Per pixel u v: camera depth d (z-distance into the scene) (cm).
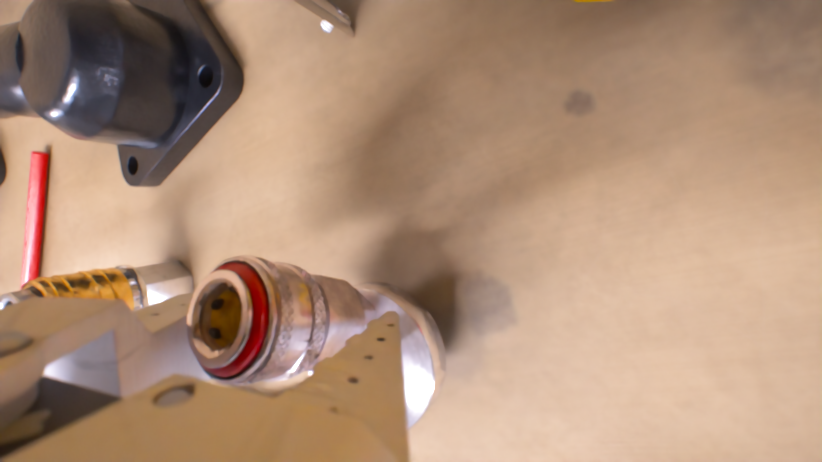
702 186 10.8
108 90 15.6
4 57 16.5
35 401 5.3
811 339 10.0
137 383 7.5
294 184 17.1
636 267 11.6
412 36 14.3
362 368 7.0
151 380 7.9
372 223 15.5
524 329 13.2
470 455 14.3
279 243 17.7
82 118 15.9
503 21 12.8
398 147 14.8
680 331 11.2
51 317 6.2
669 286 11.3
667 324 11.4
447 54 13.8
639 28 11.2
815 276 9.9
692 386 11.2
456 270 14.1
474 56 13.3
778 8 9.9
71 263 26.0
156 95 16.9
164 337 8.4
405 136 14.7
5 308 6.7
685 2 10.7
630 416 11.9
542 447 13.1
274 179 17.6
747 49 10.2
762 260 10.3
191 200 20.2
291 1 16.6
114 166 23.1
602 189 11.9
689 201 10.9
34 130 27.0
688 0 10.7
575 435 12.7
